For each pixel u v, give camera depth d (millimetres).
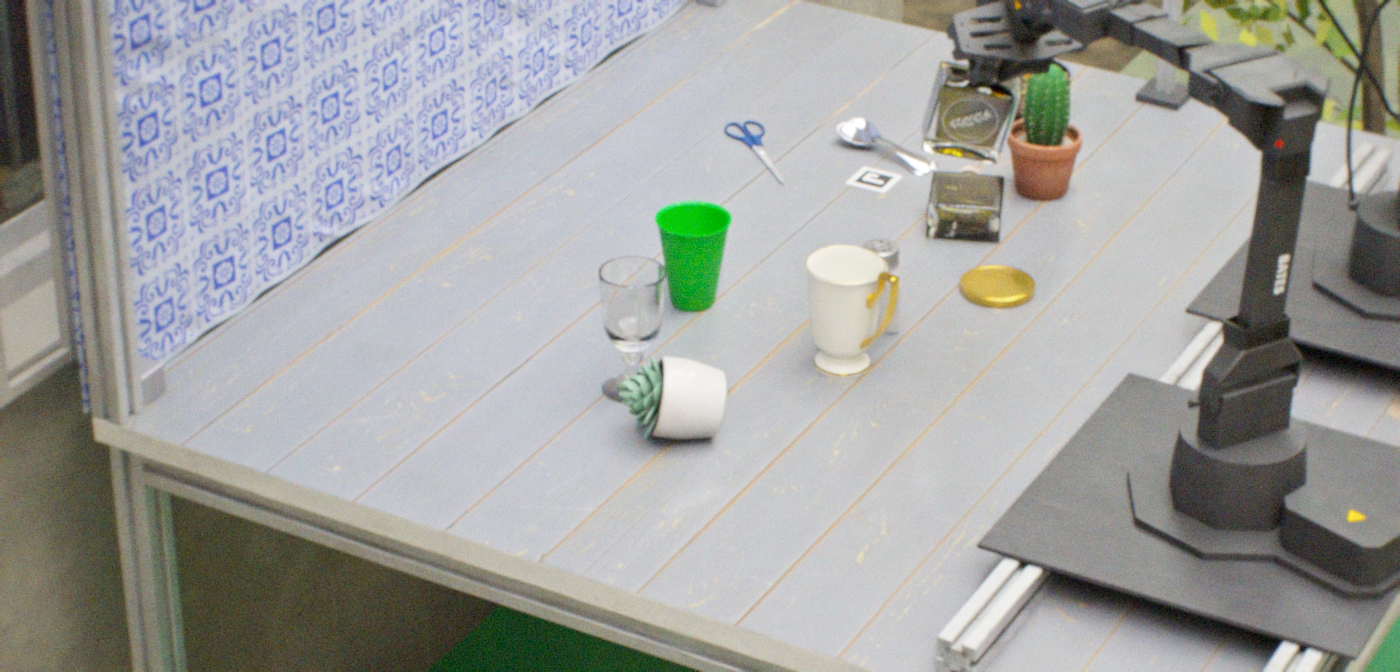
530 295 3374
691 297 3331
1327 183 3659
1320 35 5226
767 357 3263
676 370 3067
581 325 3317
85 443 3329
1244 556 2846
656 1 4007
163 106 3105
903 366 3251
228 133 3221
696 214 3349
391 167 3533
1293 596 2799
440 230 3507
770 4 4099
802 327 3321
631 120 3772
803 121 3778
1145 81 3906
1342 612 2777
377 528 2999
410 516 2978
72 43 2915
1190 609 2783
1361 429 3155
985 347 3290
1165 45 2800
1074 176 3659
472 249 3467
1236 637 2822
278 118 3303
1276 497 2861
